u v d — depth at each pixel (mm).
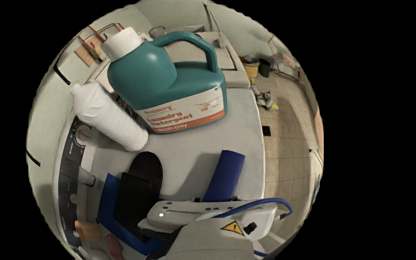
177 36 140
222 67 378
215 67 202
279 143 982
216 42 472
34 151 220
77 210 323
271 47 756
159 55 161
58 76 299
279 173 889
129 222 272
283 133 989
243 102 307
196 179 282
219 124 310
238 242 59
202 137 313
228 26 818
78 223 271
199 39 148
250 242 62
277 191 836
